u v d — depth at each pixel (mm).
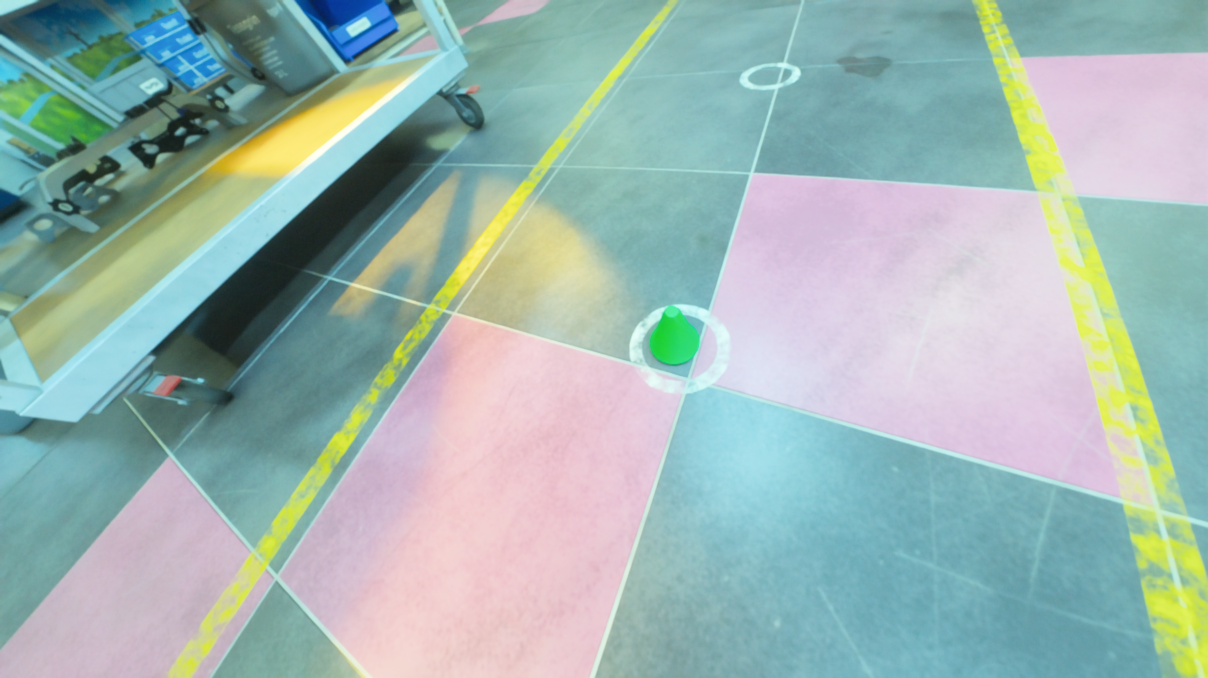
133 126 811
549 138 821
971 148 500
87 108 1701
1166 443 273
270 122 873
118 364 453
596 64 1016
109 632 404
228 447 528
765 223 513
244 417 556
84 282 584
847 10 844
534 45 1274
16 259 868
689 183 604
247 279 818
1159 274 344
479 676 301
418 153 969
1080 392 308
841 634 263
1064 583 246
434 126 1056
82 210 899
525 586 333
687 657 278
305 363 591
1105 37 569
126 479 546
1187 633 217
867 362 371
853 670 251
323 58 1038
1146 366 305
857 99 629
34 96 1576
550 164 750
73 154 751
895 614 261
